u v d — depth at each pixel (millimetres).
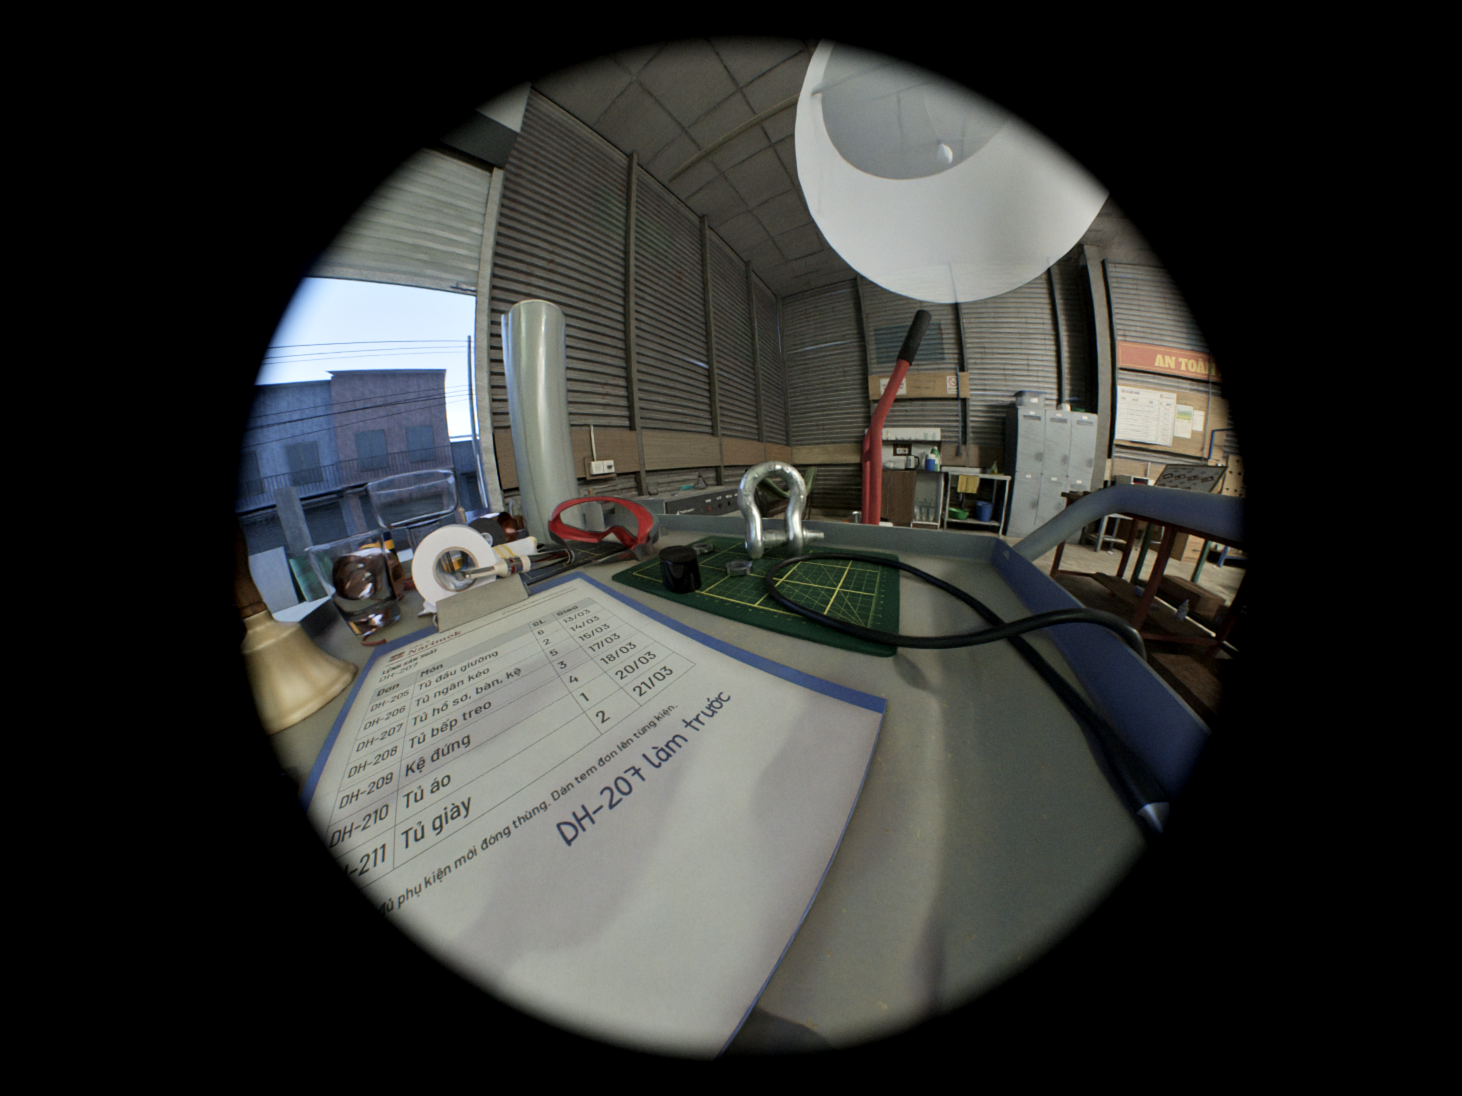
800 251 2509
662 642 148
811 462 4455
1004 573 184
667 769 73
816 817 54
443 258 478
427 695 83
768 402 3843
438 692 87
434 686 90
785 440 4527
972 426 2922
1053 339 1788
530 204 711
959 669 103
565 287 1153
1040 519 2348
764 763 75
